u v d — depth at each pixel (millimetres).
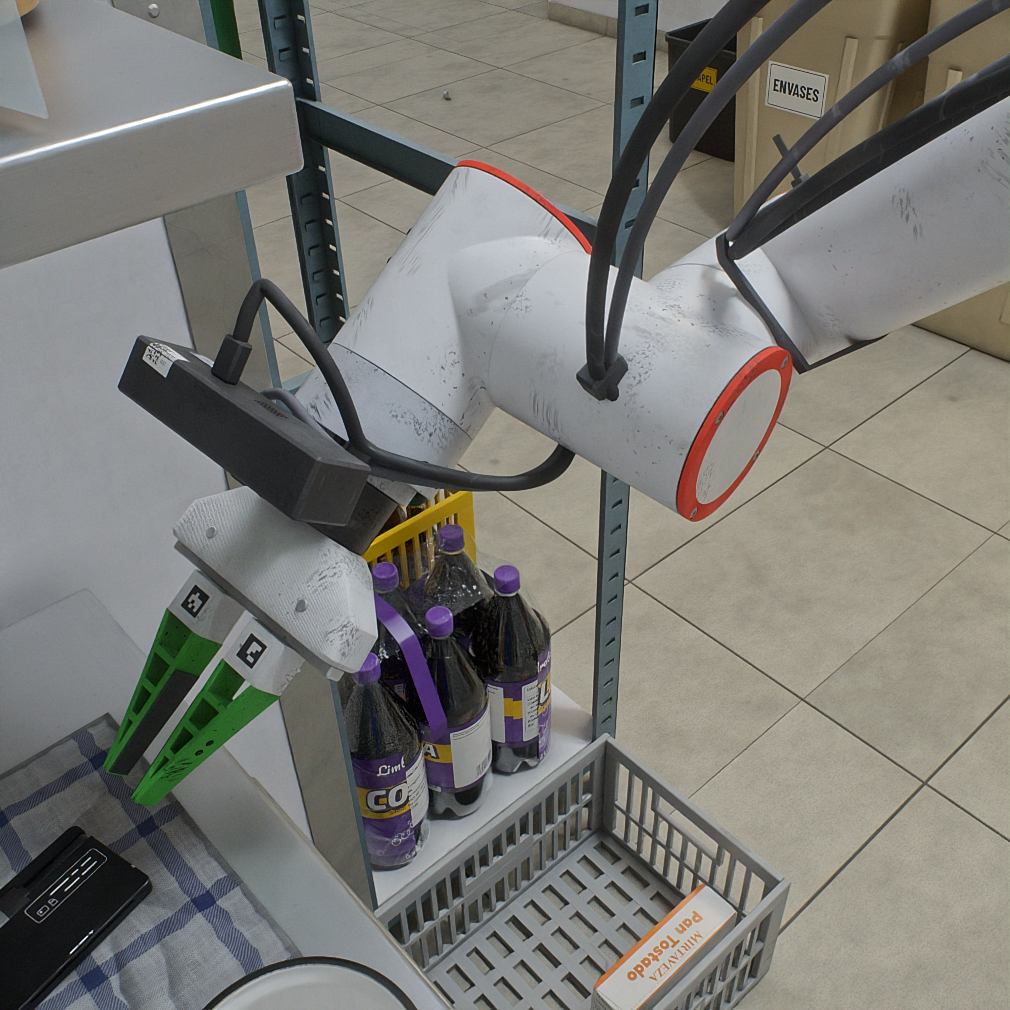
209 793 536
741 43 2662
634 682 1768
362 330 471
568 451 484
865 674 1769
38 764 552
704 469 425
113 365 630
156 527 706
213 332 664
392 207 3264
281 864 504
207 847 511
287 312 425
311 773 939
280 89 333
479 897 1384
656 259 2951
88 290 599
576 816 1477
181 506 711
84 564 681
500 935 1417
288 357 2596
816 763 1633
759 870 1274
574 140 3656
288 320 425
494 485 455
